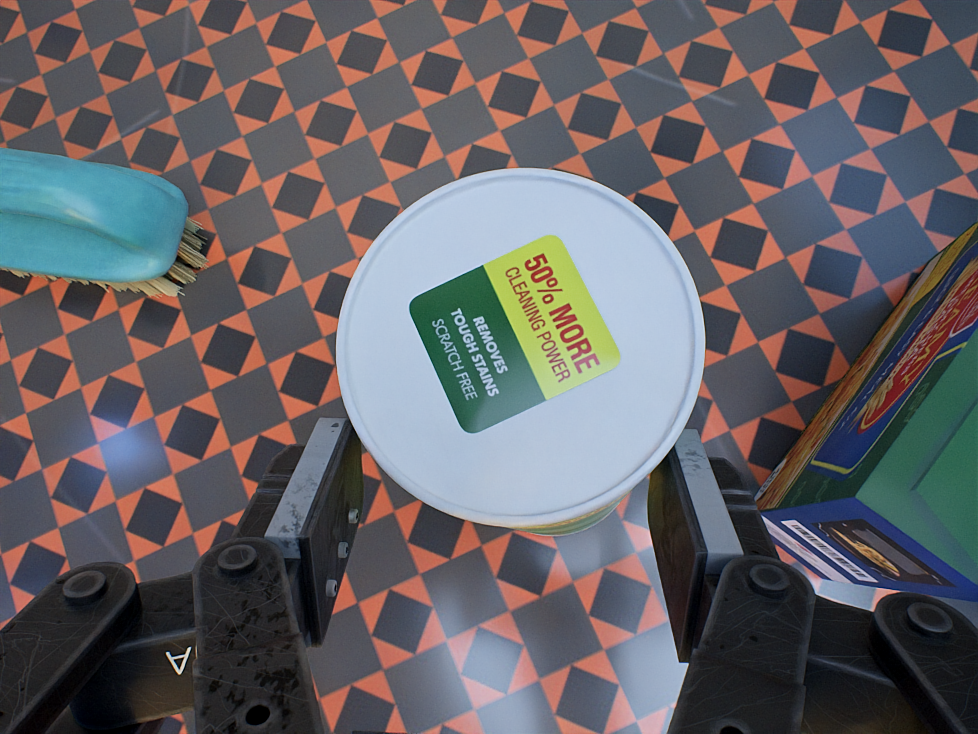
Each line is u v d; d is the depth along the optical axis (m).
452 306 0.144
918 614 0.098
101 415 0.338
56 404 0.342
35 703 0.086
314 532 0.117
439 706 0.295
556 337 0.140
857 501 0.173
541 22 0.357
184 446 0.330
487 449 0.138
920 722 0.097
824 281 0.315
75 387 0.343
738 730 0.079
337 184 0.350
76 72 0.381
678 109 0.339
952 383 0.176
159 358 0.341
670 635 0.291
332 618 0.307
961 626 0.098
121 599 0.101
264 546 0.110
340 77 0.363
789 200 0.324
